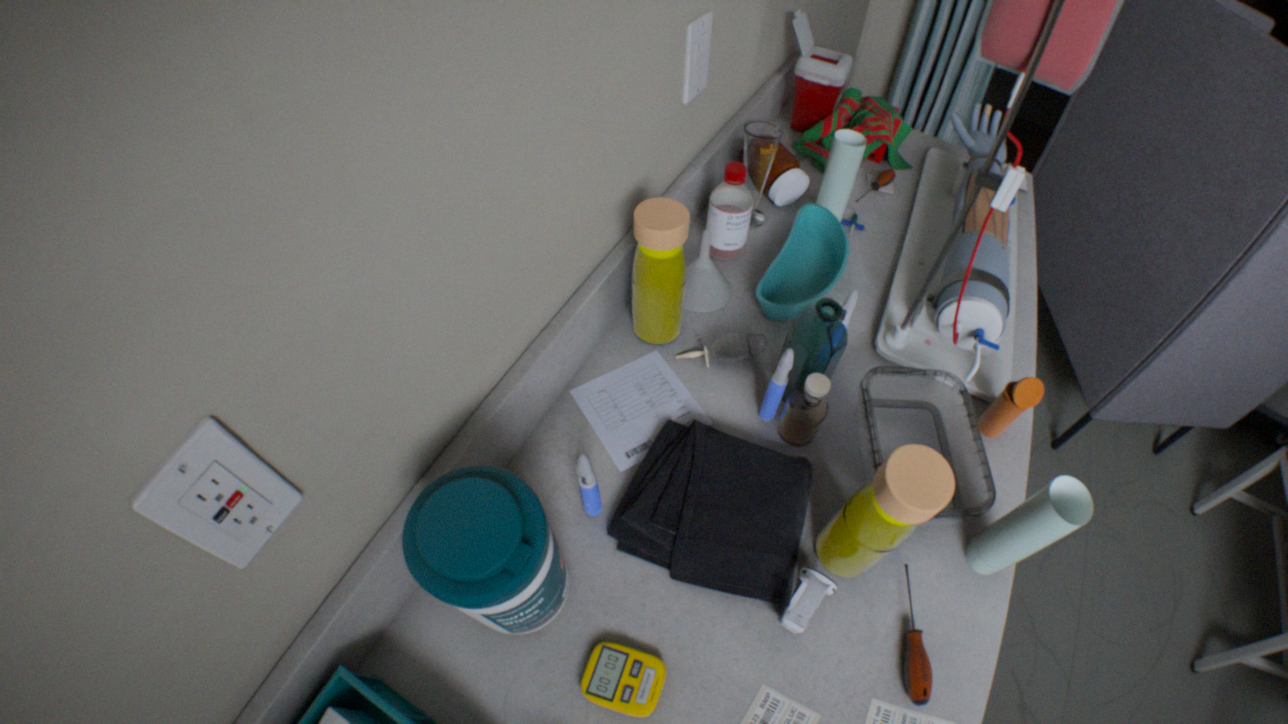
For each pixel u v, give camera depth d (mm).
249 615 323
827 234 844
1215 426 1298
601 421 640
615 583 520
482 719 428
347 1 239
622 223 684
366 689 375
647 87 591
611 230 662
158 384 221
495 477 405
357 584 413
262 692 343
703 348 714
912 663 446
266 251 260
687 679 461
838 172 784
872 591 513
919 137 1101
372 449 406
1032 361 710
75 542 189
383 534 444
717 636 487
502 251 473
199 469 253
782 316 728
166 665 256
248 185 235
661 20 552
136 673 233
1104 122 1328
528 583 366
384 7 261
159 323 213
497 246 463
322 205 284
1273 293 860
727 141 875
